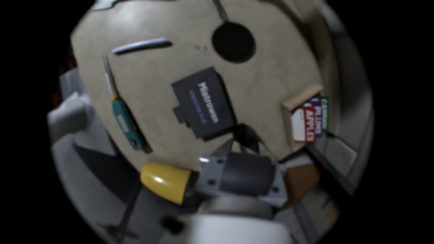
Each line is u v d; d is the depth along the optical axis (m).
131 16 0.143
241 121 0.242
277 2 0.141
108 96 0.205
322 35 0.131
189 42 0.182
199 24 0.169
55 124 0.148
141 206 1.164
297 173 0.510
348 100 0.147
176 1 0.143
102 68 0.178
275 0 0.139
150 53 0.183
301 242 0.526
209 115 0.217
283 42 0.181
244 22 0.168
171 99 0.219
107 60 0.174
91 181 0.657
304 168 0.503
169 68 0.198
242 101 0.227
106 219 0.549
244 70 0.205
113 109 0.197
